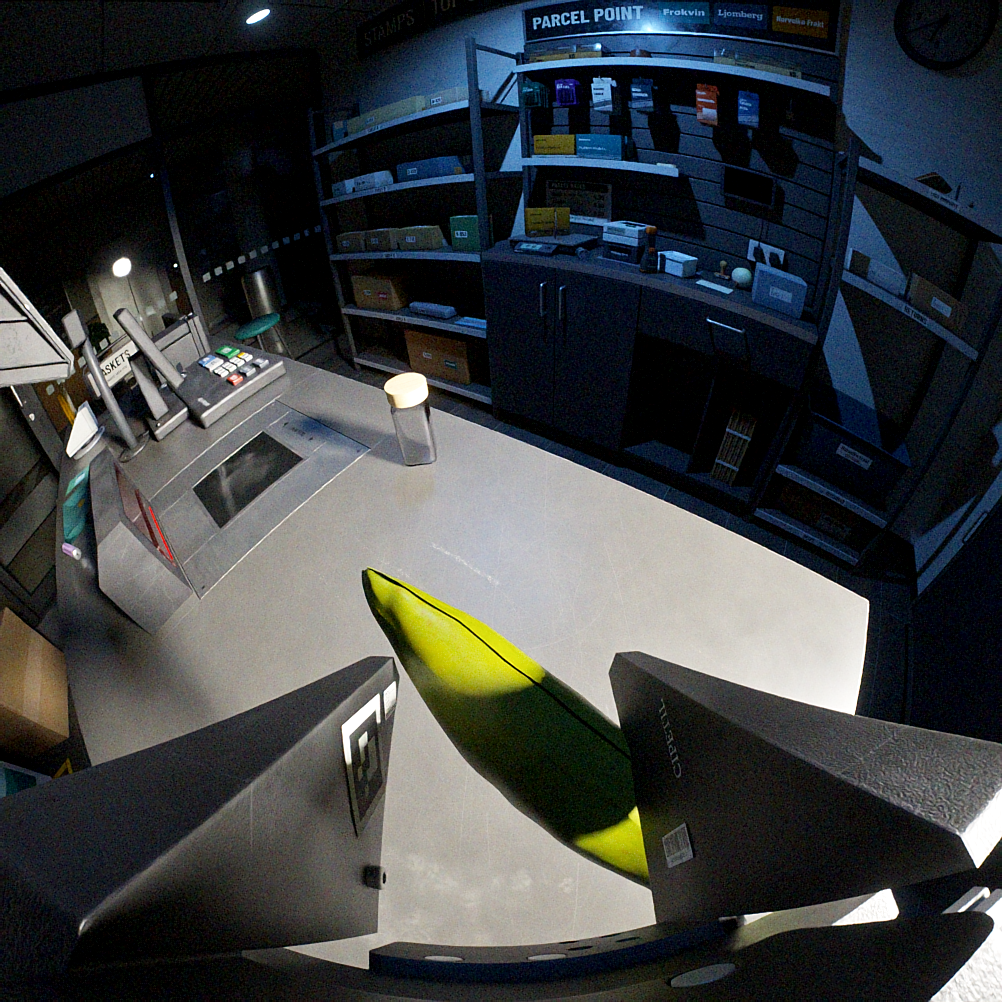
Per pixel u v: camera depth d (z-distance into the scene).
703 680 0.066
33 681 0.711
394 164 1.735
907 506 1.239
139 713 0.265
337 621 0.364
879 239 0.735
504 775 0.080
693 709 0.056
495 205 1.668
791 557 1.424
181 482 0.530
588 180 1.324
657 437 1.799
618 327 1.369
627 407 1.602
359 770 0.059
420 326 2.192
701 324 1.165
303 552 0.424
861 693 0.953
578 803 0.074
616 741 0.083
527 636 0.350
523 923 0.172
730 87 0.671
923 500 1.150
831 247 0.893
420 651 0.093
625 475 1.804
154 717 0.267
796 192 0.848
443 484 0.487
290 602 0.379
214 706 0.291
